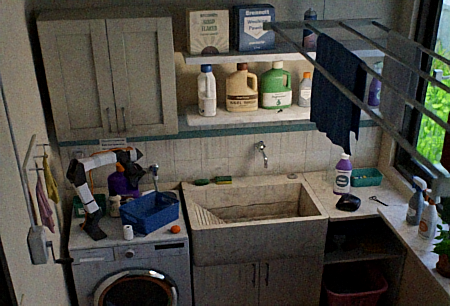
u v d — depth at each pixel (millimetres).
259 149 3445
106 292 3101
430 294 3195
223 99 3322
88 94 2866
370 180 3470
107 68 2807
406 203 3313
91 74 2817
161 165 3467
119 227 3131
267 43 3035
